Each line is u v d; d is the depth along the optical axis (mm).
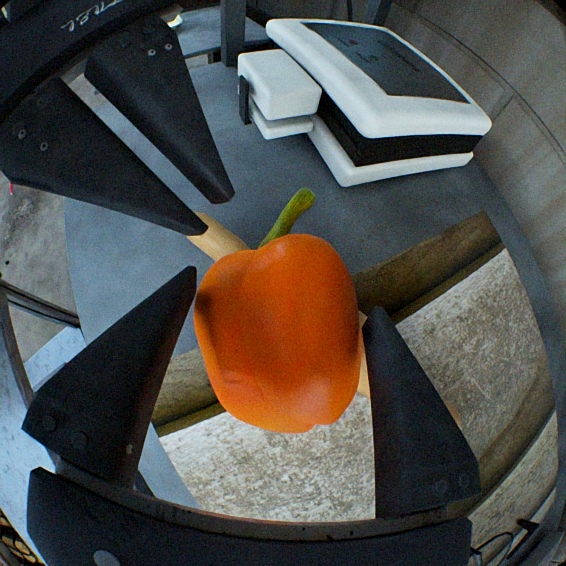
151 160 274
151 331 73
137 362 65
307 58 209
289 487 200
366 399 227
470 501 199
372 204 283
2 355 344
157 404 209
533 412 234
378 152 229
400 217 283
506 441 222
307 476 204
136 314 76
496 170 335
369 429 220
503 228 304
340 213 275
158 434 201
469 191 312
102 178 62
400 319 250
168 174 270
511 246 298
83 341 805
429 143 236
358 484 204
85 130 54
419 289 260
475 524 187
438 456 59
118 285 234
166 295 85
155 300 83
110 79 56
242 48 310
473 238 288
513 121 250
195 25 393
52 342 784
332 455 211
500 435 224
